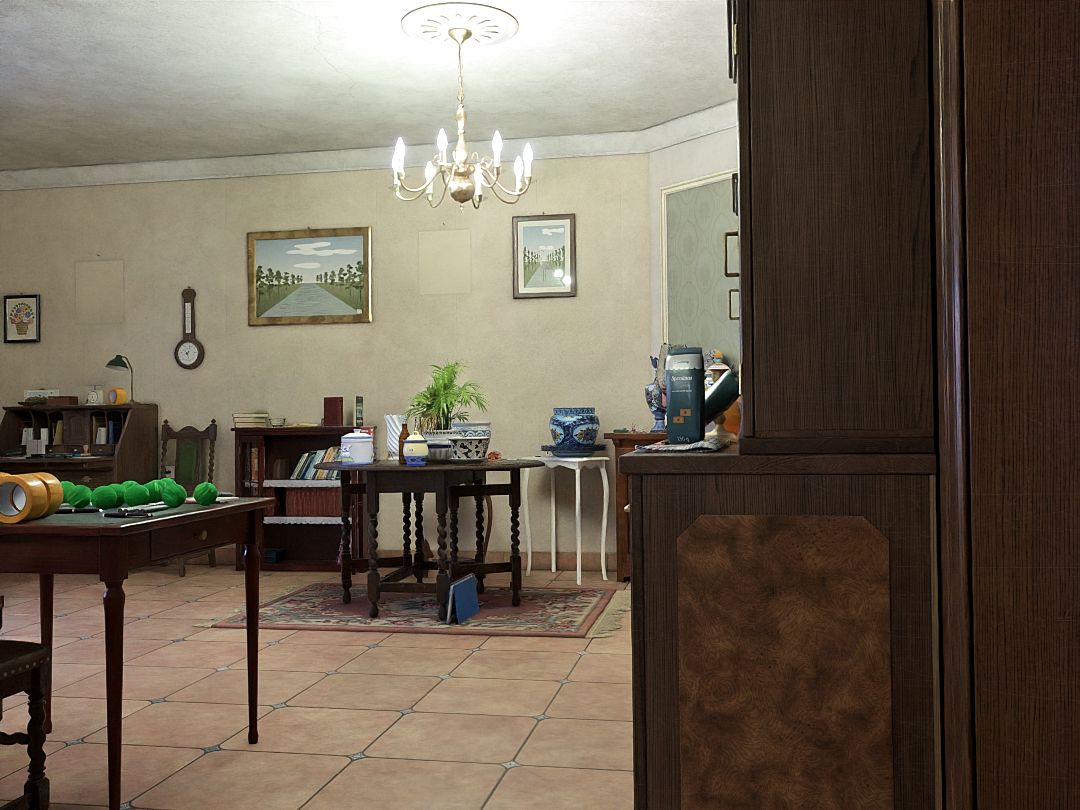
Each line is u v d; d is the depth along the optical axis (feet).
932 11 5.271
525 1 14.058
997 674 4.817
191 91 17.751
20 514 7.982
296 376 22.148
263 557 20.471
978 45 4.863
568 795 8.589
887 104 5.505
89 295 23.102
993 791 4.816
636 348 20.769
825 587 5.506
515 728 10.441
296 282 22.146
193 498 9.949
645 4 14.212
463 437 15.875
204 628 15.641
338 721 10.760
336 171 22.025
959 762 4.958
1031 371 4.803
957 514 4.914
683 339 20.003
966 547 4.867
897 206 5.489
